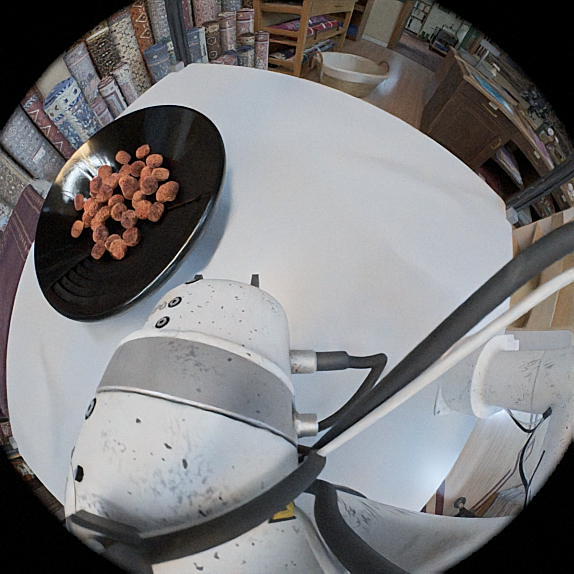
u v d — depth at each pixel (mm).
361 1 1036
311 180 331
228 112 350
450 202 351
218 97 358
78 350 261
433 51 2280
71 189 261
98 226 272
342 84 1236
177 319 88
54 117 272
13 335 239
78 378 253
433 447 274
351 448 270
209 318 89
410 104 1485
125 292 218
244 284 115
